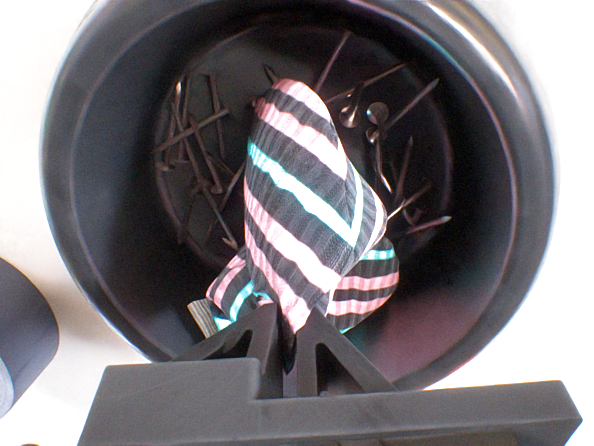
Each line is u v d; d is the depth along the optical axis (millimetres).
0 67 219
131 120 184
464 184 196
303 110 142
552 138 132
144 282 201
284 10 175
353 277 206
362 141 203
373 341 207
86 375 322
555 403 70
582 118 197
